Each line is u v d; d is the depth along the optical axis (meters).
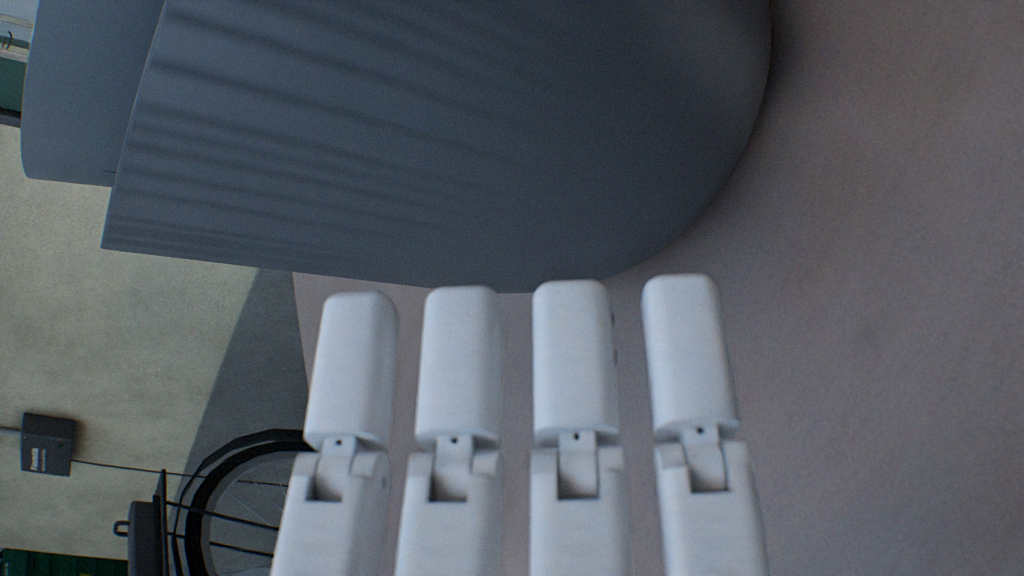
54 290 1.523
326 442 0.114
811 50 0.292
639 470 0.338
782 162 0.298
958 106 0.230
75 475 2.053
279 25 0.164
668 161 0.258
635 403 0.349
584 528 0.098
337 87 0.183
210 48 0.160
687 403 0.109
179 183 0.190
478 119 0.209
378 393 0.118
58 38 0.159
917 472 0.223
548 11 0.199
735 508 0.097
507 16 0.193
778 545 0.265
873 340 0.248
